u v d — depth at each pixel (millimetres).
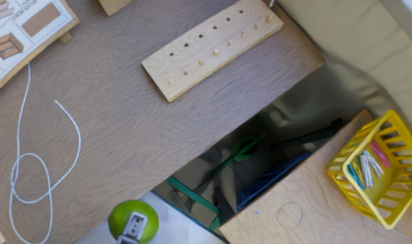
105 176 483
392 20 322
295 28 530
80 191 478
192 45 500
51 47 527
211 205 1050
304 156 881
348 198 466
